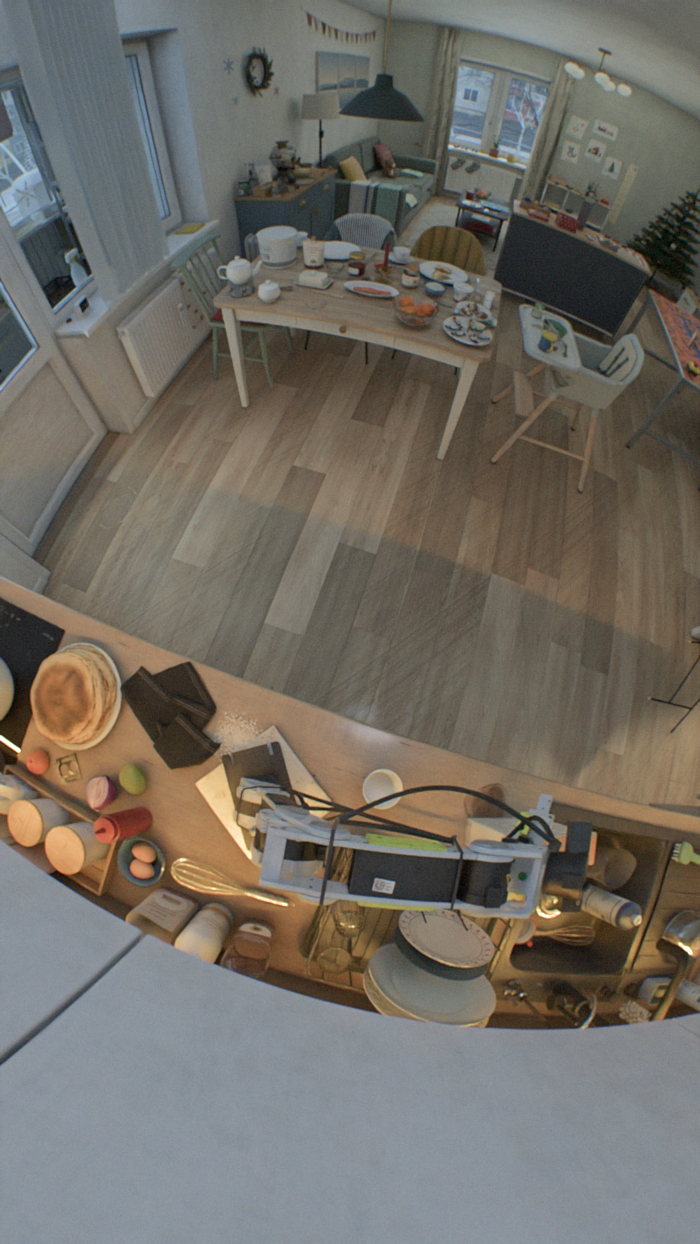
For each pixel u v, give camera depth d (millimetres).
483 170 3017
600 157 2154
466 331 1454
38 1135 55
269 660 1834
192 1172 70
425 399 2289
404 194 2398
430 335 1456
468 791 480
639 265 1831
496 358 2447
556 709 1774
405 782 846
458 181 3303
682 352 1631
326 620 1888
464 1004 537
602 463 2202
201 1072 145
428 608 1908
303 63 1226
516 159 2793
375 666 1830
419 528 2026
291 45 991
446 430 1929
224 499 2067
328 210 2374
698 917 673
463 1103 149
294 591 1926
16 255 1005
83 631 933
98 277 1523
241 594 1920
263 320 1626
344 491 2082
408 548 1993
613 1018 609
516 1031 247
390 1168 91
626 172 2155
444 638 1869
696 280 2743
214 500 2066
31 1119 61
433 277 1597
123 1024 160
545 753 1717
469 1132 119
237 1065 161
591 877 931
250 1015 220
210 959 575
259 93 1219
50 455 1856
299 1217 54
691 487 2199
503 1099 151
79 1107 83
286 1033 210
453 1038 235
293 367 2361
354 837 414
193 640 1857
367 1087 163
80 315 1462
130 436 2207
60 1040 122
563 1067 183
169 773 845
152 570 1955
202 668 912
